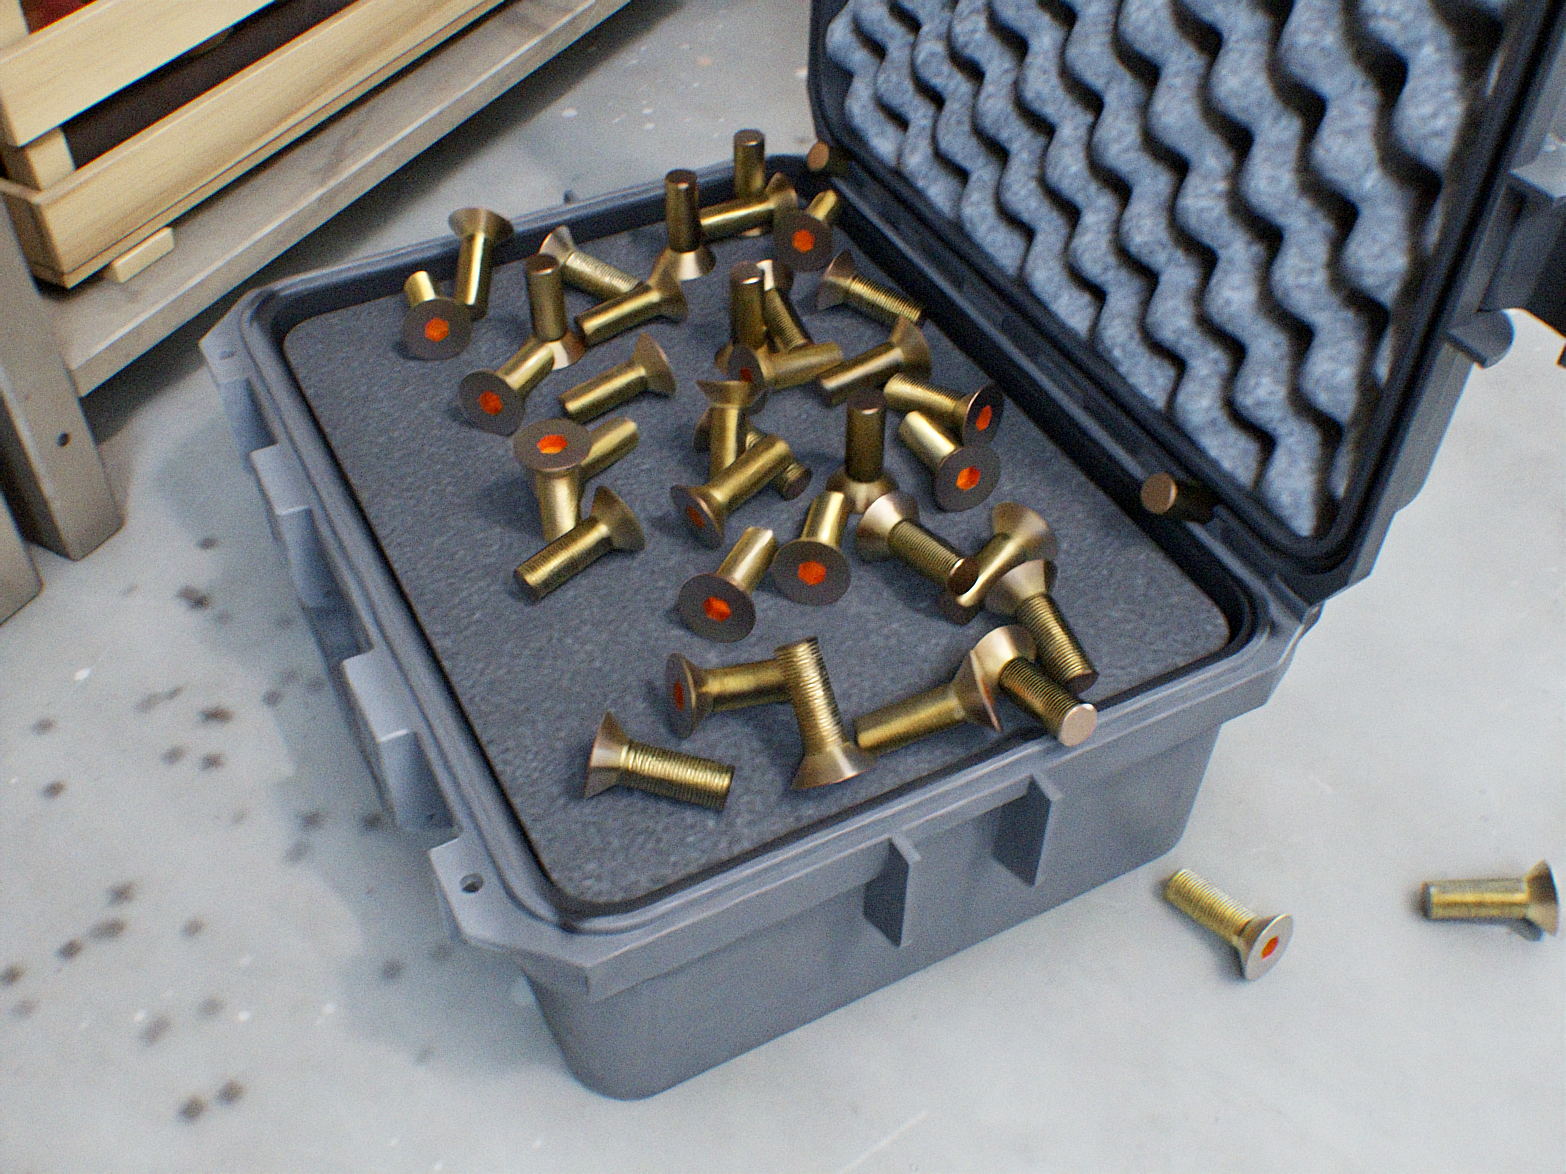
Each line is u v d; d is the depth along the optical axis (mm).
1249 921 642
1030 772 556
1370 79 525
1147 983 647
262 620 786
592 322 732
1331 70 523
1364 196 530
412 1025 631
